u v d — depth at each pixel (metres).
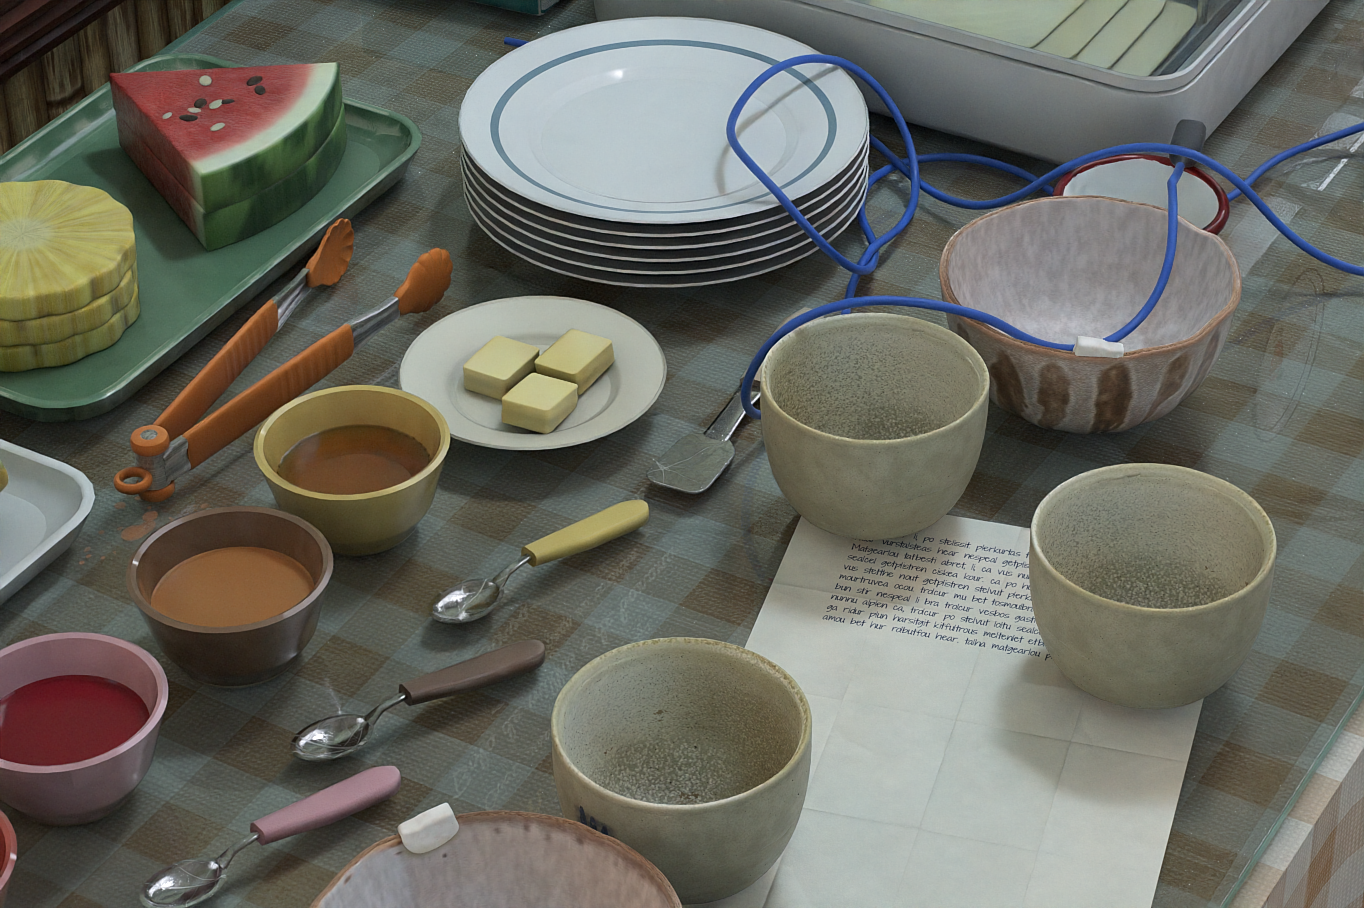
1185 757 1.258
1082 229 1.467
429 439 1.378
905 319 1.376
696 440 1.422
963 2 1.646
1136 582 1.311
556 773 1.172
